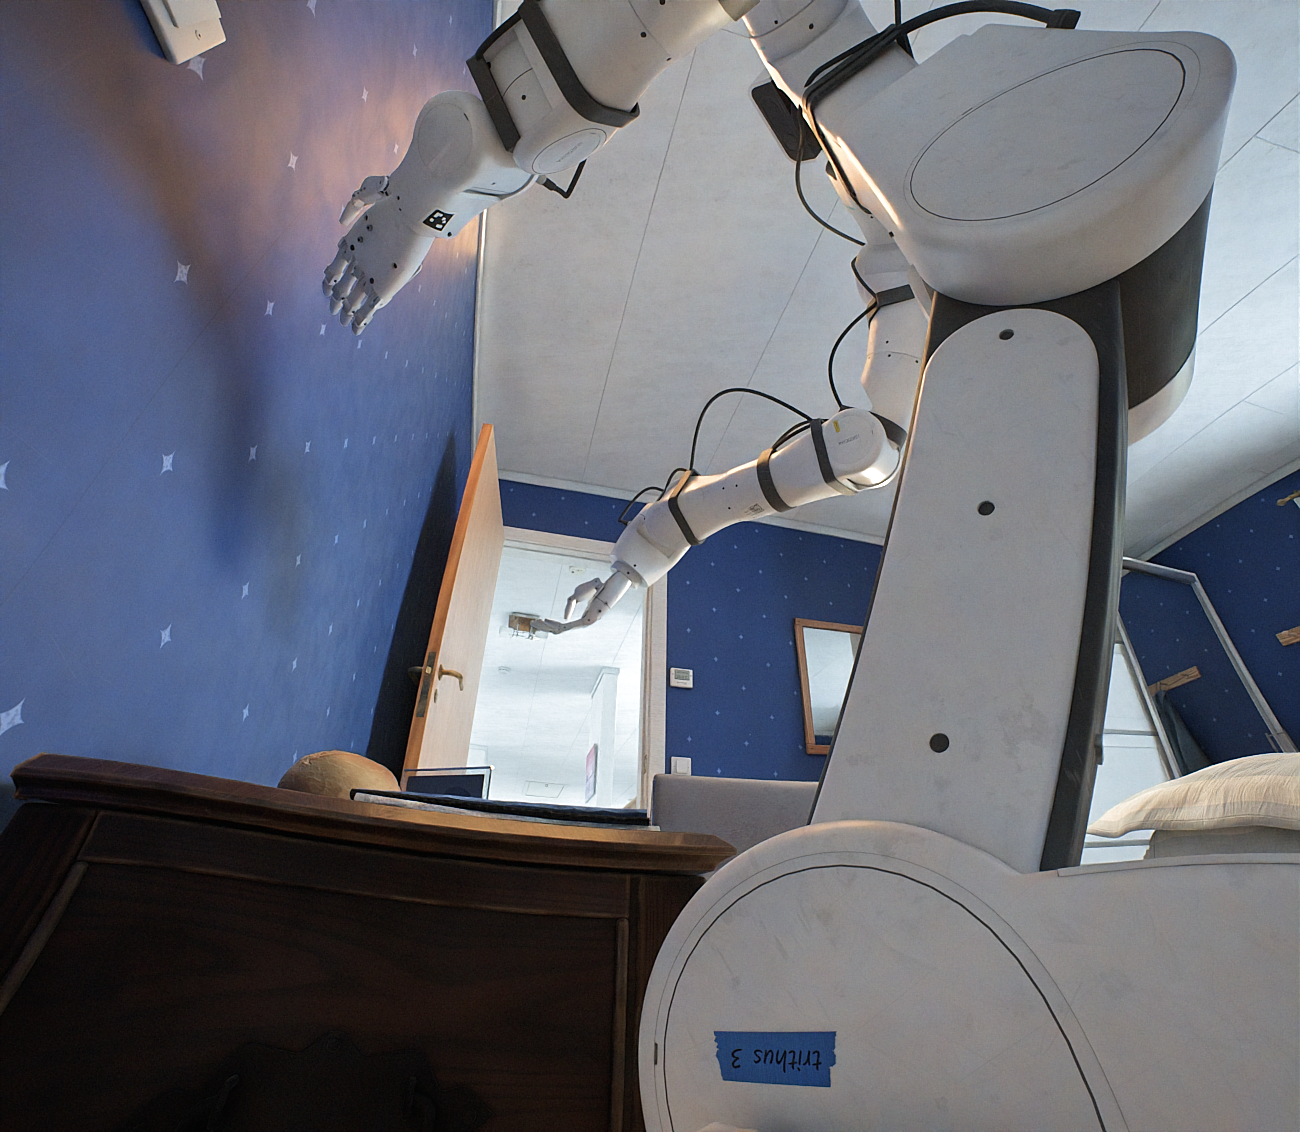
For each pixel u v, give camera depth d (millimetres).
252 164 552
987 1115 123
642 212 1921
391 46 820
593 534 3009
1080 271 249
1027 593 209
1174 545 3348
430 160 419
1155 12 1363
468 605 2090
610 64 355
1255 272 1922
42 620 392
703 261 2078
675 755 2507
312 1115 295
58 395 377
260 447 719
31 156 336
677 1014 182
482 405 2696
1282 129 1569
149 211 429
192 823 357
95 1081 285
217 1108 279
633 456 2978
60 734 421
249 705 784
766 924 180
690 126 1666
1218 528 3084
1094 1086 115
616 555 946
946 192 286
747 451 2927
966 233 264
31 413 359
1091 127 242
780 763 2598
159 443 502
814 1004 159
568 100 370
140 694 521
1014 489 230
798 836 190
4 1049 285
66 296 370
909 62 457
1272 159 1629
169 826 351
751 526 3294
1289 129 1570
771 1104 151
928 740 209
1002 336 266
